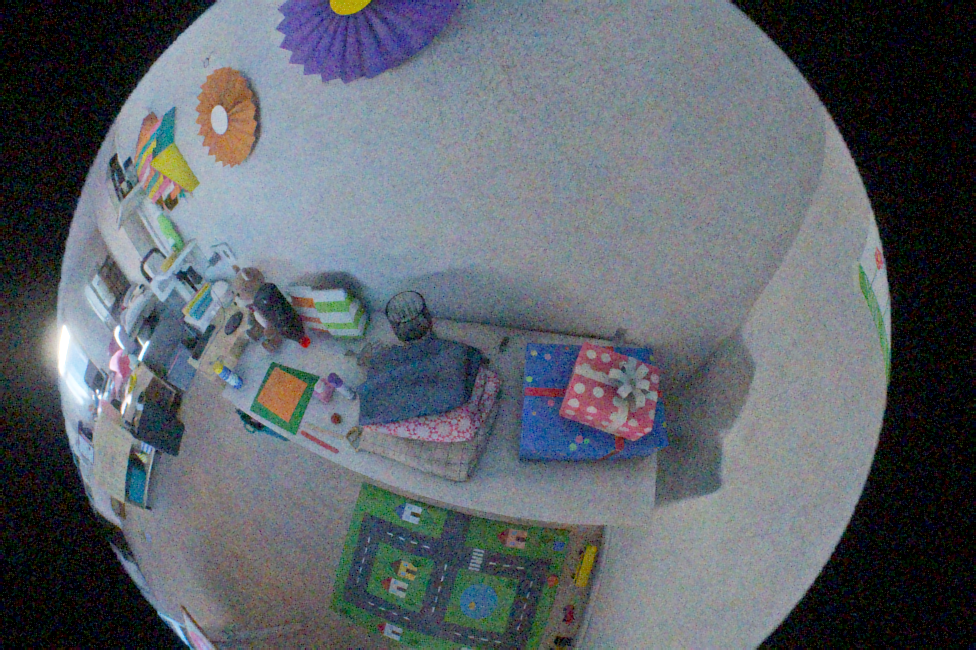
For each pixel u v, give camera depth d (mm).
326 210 442
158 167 225
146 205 429
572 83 205
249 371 596
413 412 446
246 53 140
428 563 872
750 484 255
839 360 103
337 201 422
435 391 460
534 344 456
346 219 455
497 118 268
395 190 389
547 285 489
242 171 364
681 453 546
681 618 219
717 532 287
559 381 413
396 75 229
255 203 440
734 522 253
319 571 821
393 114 279
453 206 397
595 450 345
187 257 704
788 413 210
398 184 379
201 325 675
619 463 401
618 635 377
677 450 571
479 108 260
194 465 1095
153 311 1575
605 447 343
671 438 623
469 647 607
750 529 201
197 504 922
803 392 182
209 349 619
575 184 318
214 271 741
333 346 612
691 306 417
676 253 346
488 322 625
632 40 129
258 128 283
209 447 1190
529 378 422
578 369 355
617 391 315
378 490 1076
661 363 586
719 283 351
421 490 415
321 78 208
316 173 372
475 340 582
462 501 400
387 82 238
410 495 1063
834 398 104
